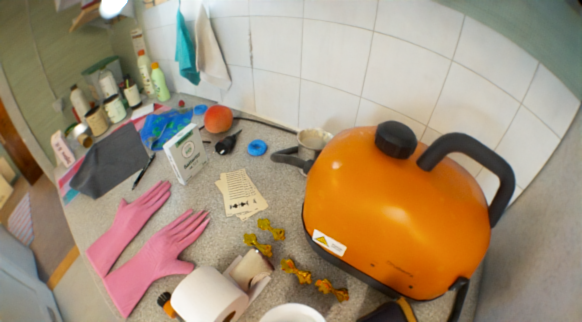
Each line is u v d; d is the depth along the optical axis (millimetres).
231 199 443
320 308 329
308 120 548
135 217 395
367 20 286
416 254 228
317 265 372
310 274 355
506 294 238
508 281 248
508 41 149
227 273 356
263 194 458
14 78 329
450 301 322
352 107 449
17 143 1687
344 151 268
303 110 533
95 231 394
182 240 378
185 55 503
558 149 176
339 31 332
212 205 440
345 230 270
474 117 290
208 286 266
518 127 232
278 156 412
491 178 336
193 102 707
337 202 261
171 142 391
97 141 608
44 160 768
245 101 621
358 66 370
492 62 198
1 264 520
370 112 432
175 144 394
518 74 174
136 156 536
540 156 221
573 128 124
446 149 204
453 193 223
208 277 278
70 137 676
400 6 231
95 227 400
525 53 138
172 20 493
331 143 298
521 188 291
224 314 258
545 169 218
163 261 345
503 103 230
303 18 345
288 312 244
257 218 424
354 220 256
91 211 426
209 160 518
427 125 371
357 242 271
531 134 217
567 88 101
